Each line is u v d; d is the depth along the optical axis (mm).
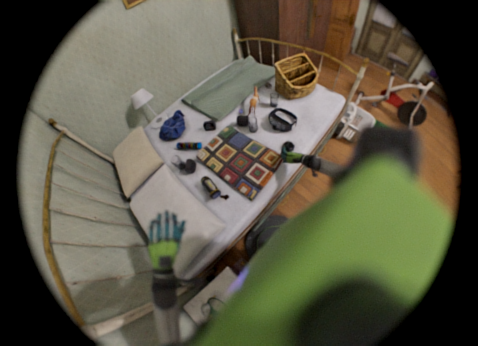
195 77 1414
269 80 1226
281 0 793
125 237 728
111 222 660
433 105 1428
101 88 823
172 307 289
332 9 1260
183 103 1304
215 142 958
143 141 1035
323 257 76
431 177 1066
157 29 826
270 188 817
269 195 812
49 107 565
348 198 88
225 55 1464
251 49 1454
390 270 60
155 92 1211
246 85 1208
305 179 1424
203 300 599
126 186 892
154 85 1158
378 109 1603
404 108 1212
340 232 79
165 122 1144
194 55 1226
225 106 1129
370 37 1754
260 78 1222
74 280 286
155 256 310
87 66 641
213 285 627
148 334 343
